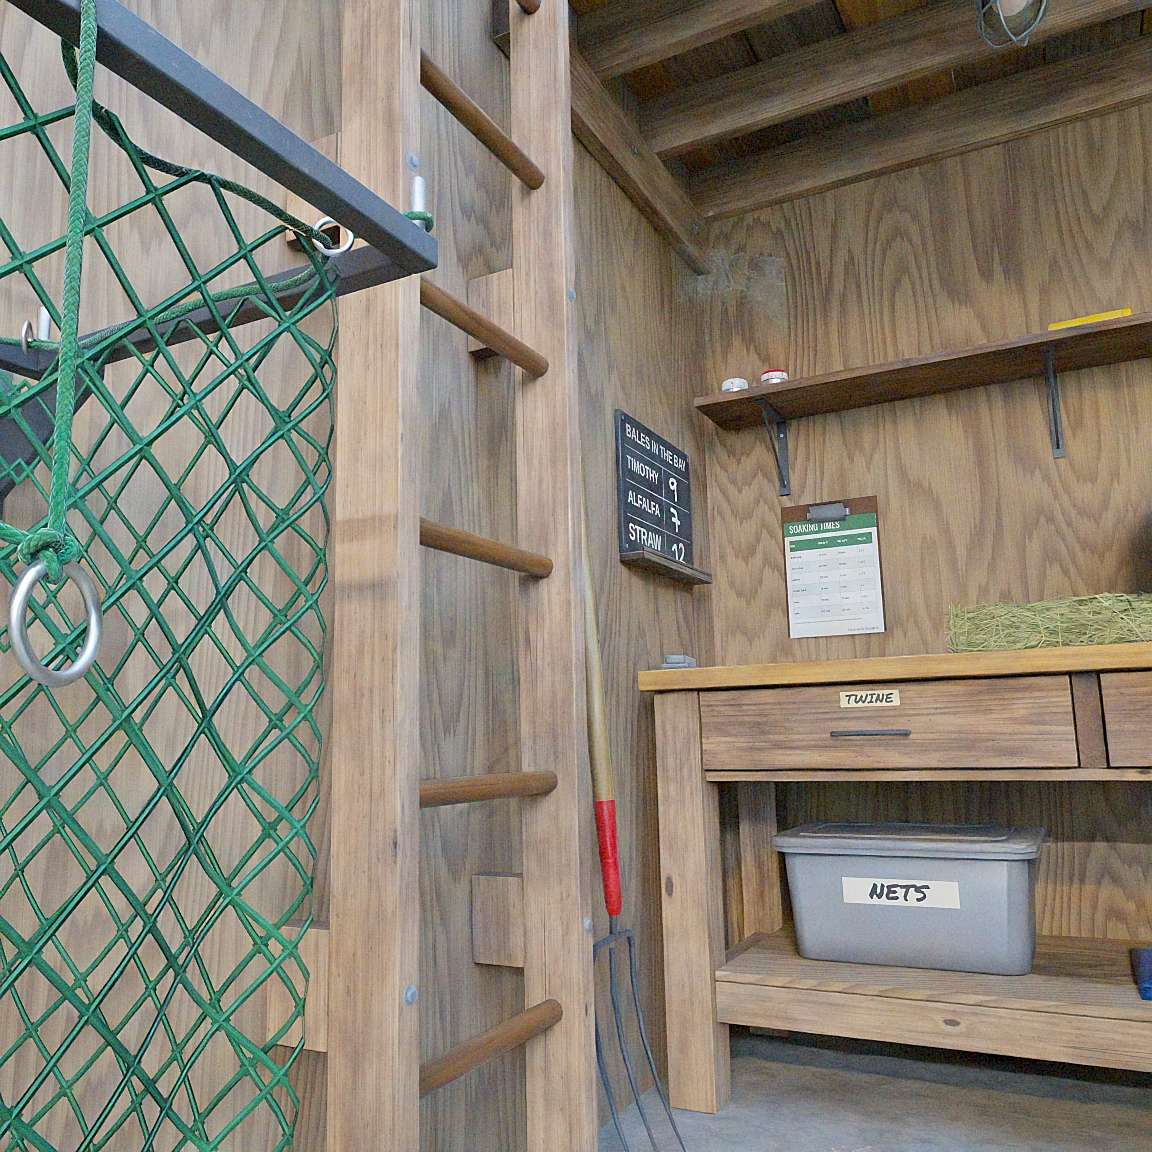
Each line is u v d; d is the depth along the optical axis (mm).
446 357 1457
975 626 1650
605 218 2054
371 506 1045
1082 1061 1474
